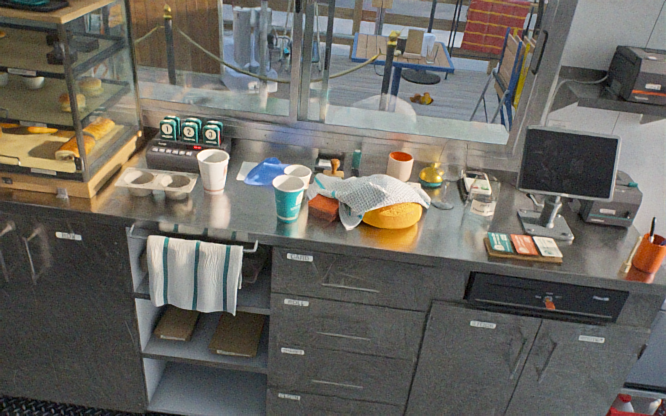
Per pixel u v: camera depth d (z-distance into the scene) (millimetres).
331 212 1501
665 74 1424
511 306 1495
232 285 1482
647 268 1450
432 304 1518
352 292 1521
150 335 1831
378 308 1544
